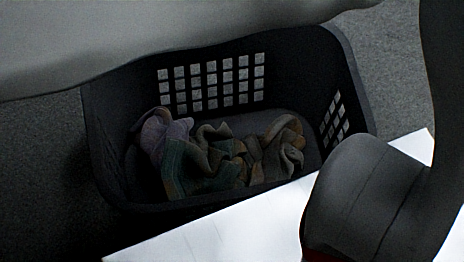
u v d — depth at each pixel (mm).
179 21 1147
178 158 1926
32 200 1992
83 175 2022
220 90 2018
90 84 1818
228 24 1154
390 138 2086
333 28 1890
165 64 1913
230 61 2166
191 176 1949
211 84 1996
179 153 1920
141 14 1152
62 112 2092
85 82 1141
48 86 1131
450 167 652
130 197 1996
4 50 1123
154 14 1151
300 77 2020
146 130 1973
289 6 1168
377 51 2191
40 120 2081
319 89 2005
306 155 2055
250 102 2074
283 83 2043
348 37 2206
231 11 1156
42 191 2002
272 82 2034
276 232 1035
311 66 1983
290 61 1988
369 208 698
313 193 719
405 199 695
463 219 1049
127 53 1134
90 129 1769
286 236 1033
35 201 1991
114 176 2023
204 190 1922
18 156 2039
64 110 2094
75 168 2029
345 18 2231
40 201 1991
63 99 2107
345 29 2216
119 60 1134
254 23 1163
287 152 2019
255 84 2140
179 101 2021
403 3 2256
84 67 1132
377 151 717
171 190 1927
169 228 1885
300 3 1171
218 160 1922
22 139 2058
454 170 652
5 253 1936
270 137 2018
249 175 2003
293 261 1020
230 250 1024
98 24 1144
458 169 652
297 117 2099
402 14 2241
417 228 684
